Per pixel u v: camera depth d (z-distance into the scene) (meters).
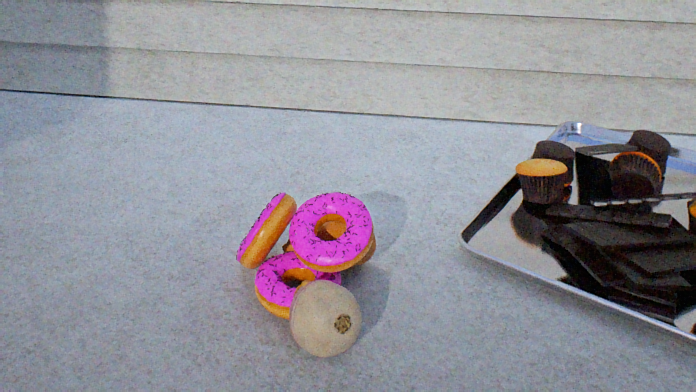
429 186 1.091
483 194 1.069
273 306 0.770
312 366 0.718
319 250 0.797
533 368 0.719
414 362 0.725
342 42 1.337
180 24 1.374
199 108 1.387
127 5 1.382
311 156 1.188
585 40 1.276
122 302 0.811
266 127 1.302
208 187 1.078
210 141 1.240
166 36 1.382
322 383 0.695
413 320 0.788
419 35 1.315
